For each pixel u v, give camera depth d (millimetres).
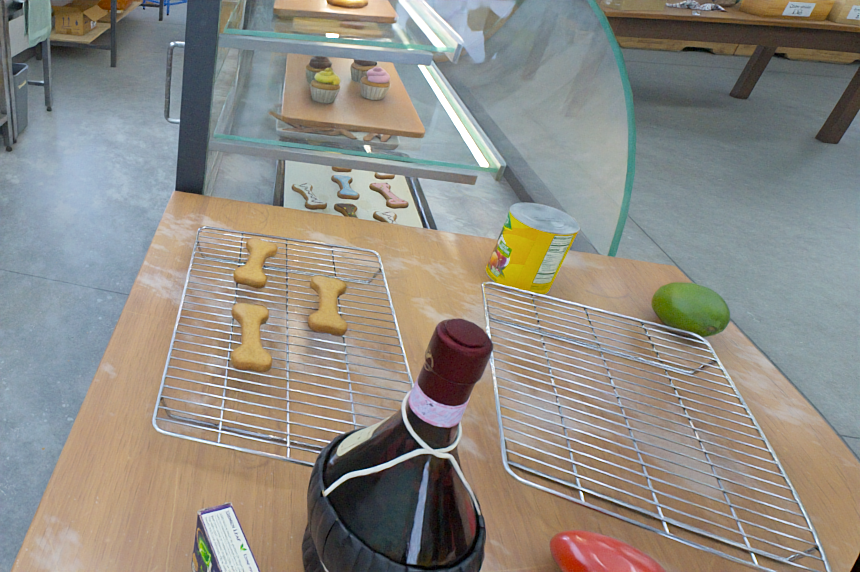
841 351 1877
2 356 1820
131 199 2718
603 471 517
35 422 1600
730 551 456
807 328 1976
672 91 4251
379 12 916
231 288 701
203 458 525
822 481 509
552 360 598
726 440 548
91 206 2656
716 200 2776
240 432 548
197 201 944
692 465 524
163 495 493
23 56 4649
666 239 2463
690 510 486
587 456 498
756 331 1960
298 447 504
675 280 769
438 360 316
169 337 664
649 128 3594
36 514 477
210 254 765
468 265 794
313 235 858
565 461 525
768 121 3724
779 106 3983
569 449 503
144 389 596
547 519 477
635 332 637
